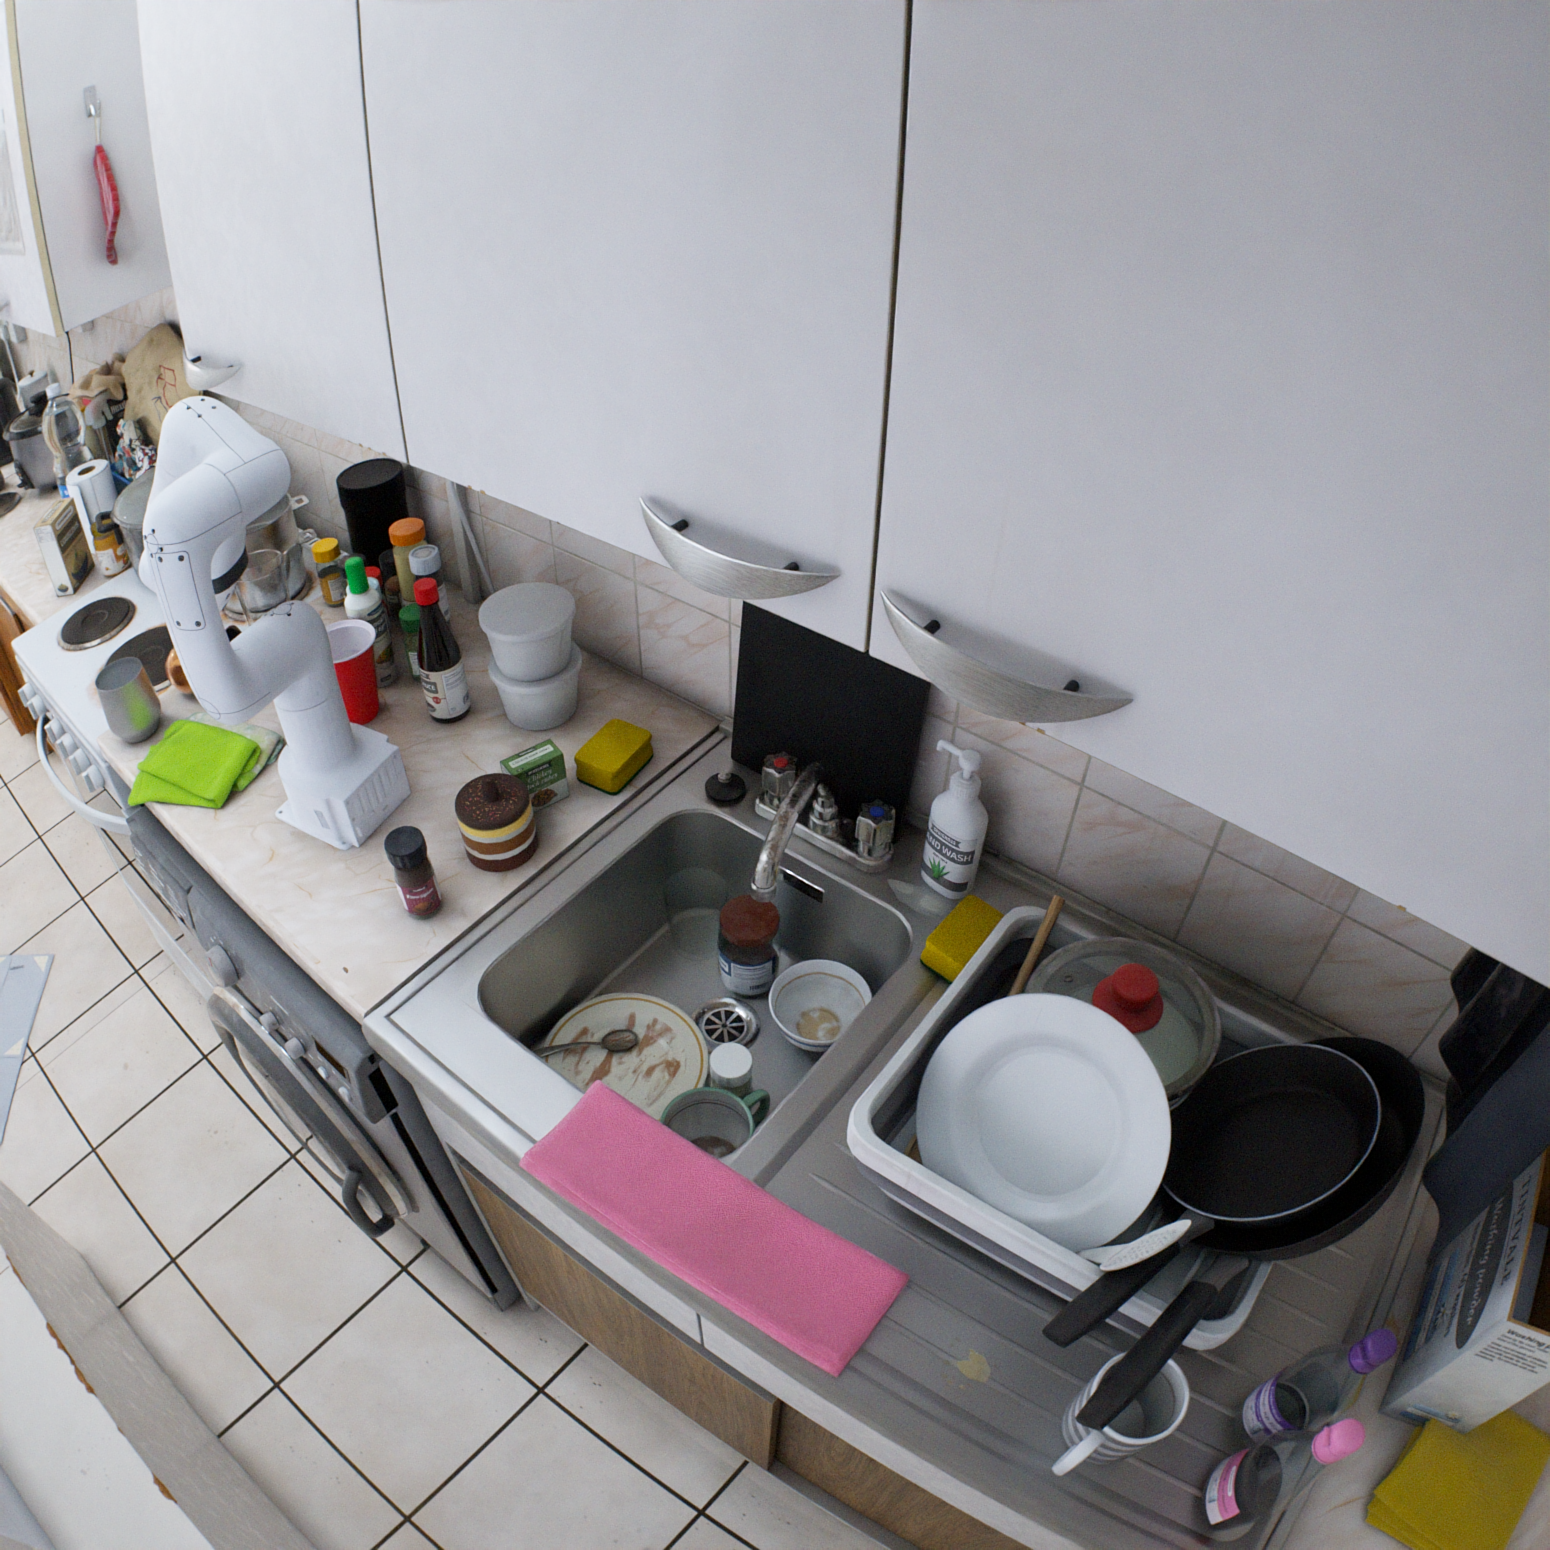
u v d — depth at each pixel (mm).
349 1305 1610
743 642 1217
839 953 1241
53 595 1753
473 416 827
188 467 932
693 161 563
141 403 1845
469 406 823
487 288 732
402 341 831
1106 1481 687
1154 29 368
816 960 1220
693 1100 1063
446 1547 1294
